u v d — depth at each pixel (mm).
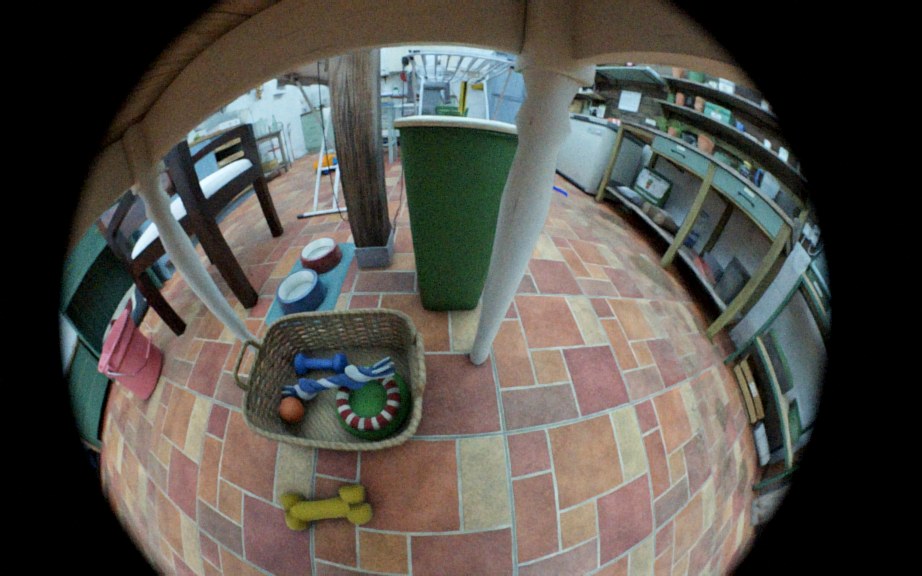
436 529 312
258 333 581
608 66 894
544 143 172
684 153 564
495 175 346
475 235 459
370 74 305
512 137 278
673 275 1000
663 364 565
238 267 551
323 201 1258
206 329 560
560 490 358
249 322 605
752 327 446
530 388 530
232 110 1019
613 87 1188
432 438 448
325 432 423
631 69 655
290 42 64
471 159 321
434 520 326
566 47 77
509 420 476
